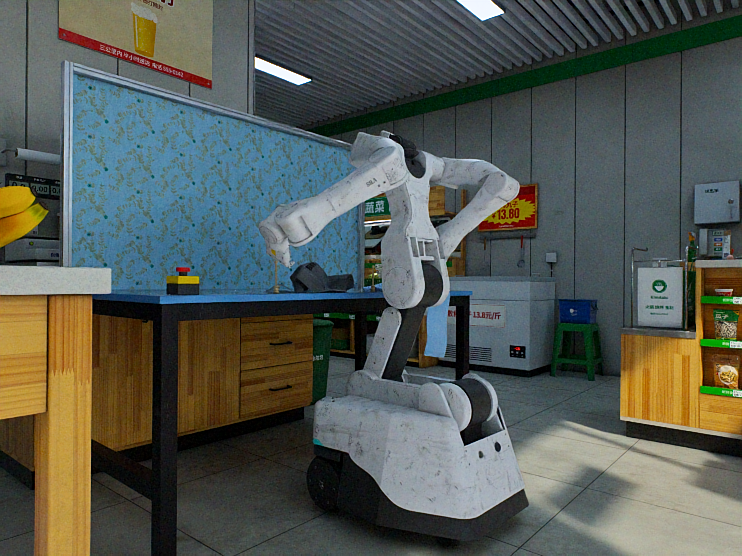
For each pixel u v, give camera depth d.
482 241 5.271
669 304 2.581
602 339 4.525
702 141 4.059
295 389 2.866
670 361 2.533
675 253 4.172
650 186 4.291
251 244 2.530
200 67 3.086
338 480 1.728
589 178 4.603
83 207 1.963
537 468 2.218
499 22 4.198
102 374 2.084
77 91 1.946
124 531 1.635
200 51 3.085
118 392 2.132
